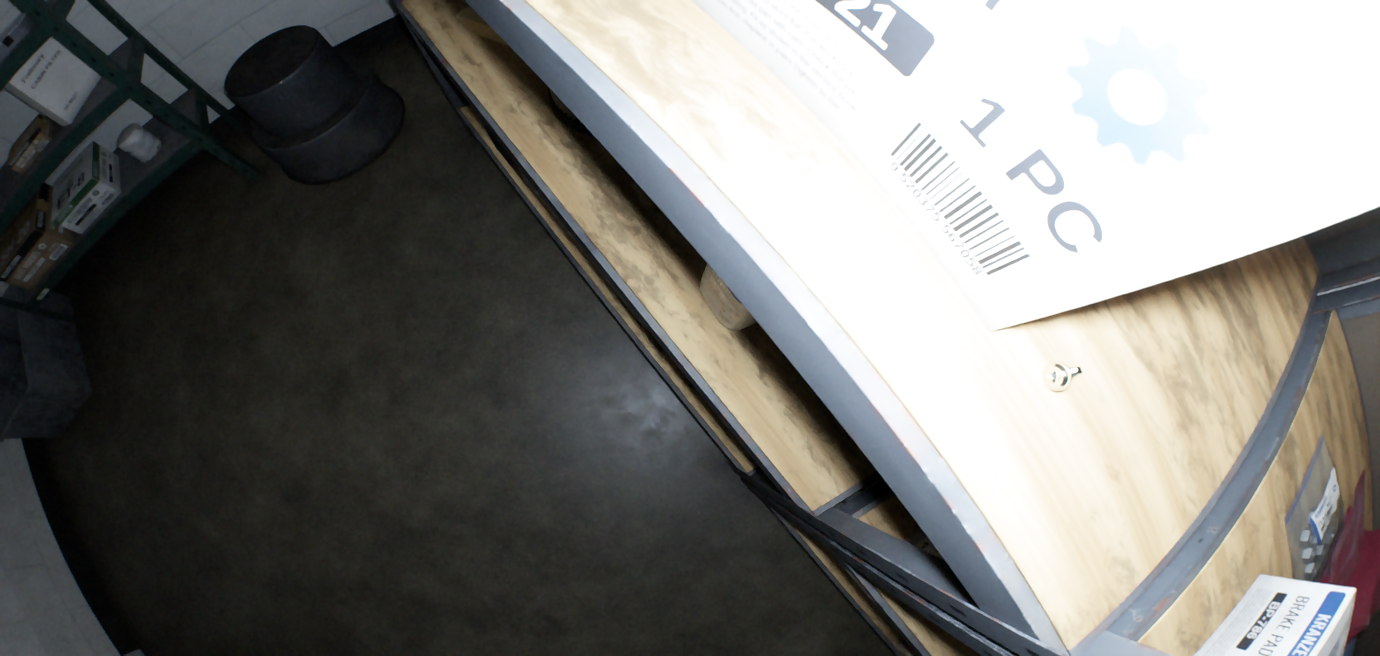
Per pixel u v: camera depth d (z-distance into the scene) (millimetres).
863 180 191
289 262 1160
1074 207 113
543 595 1028
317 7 1027
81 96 571
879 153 177
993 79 110
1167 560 163
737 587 1054
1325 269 211
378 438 1083
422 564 1025
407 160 1237
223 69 1000
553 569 1043
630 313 1033
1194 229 80
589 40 201
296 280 1151
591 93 202
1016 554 162
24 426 780
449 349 1137
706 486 1102
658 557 1062
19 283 725
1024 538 164
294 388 1093
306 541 1011
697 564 1062
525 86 669
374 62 1313
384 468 1069
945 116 135
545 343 1152
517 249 1196
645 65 199
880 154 176
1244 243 69
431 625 990
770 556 1073
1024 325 182
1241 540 165
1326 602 91
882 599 544
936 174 157
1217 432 178
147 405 1043
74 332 1046
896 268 184
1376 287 154
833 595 1057
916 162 162
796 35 168
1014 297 156
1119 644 140
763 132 194
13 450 793
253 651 911
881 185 188
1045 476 170
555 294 1177
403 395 1108
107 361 1056
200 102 958
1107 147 92
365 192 1212
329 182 1200
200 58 901
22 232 661
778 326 208
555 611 1020
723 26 204
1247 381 185
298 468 1051
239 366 1093
